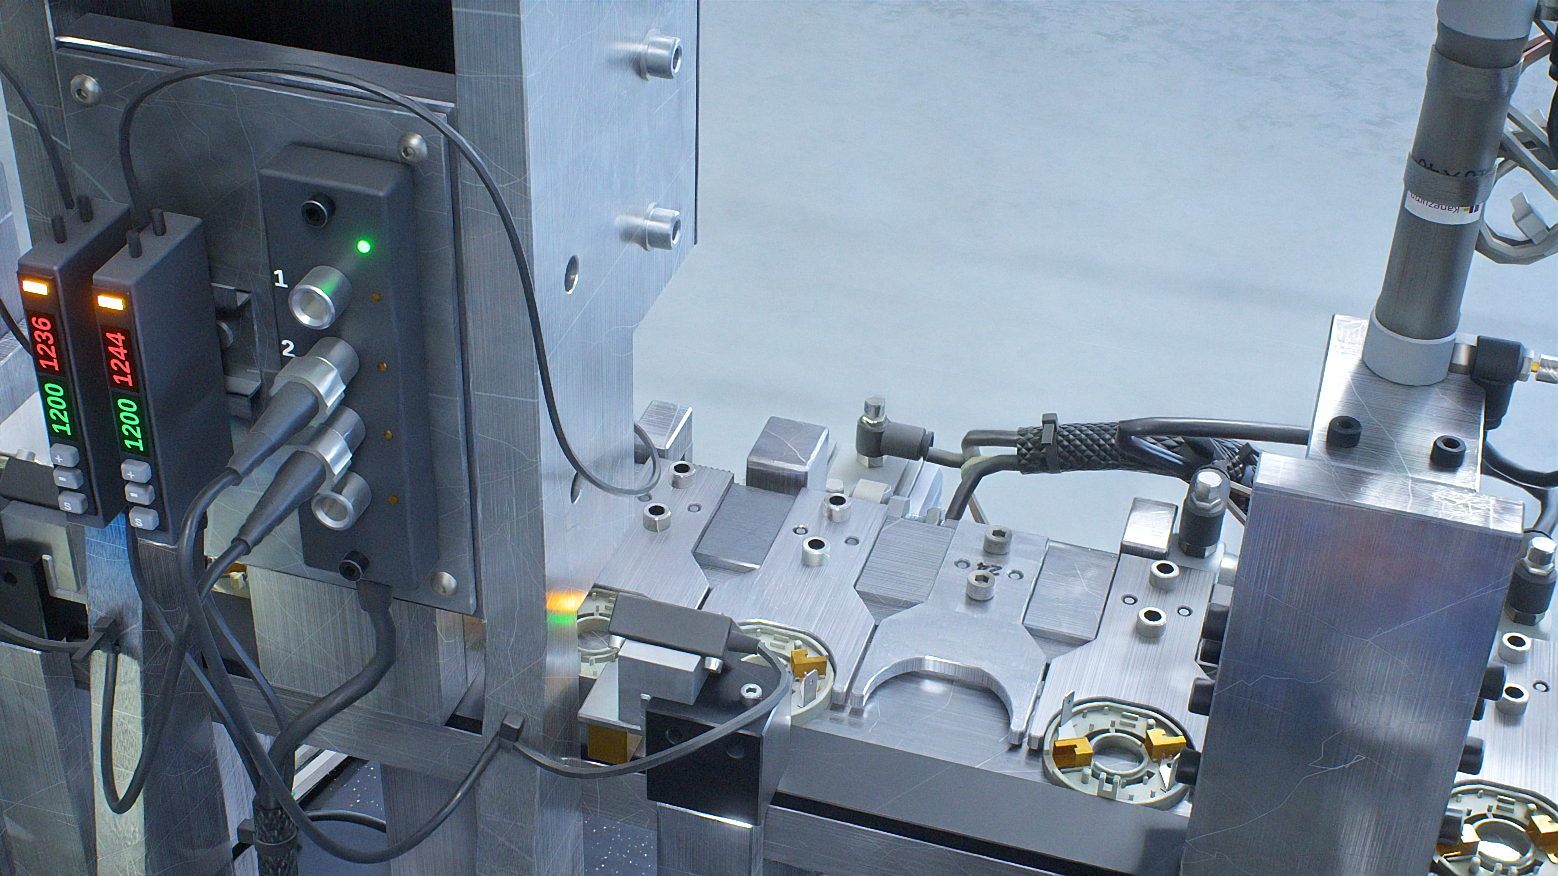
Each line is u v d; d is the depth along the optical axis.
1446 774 0.486
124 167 0.458
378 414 0.490
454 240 0.479
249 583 0.578
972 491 0.756
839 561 0.650
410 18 0.494
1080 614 0.636
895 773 0.577
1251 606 0.477
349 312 0.476
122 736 0.586
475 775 0.549
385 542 0.510
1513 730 0.598
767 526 0.666
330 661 0.585
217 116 0.476
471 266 0.482
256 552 0.545
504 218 0.442
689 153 0.573
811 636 0.624
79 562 0.593
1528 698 0.602
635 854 0.901
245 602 0.627
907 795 0.571
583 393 0.527
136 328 0.465
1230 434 0.673
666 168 0.556
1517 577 0.634
